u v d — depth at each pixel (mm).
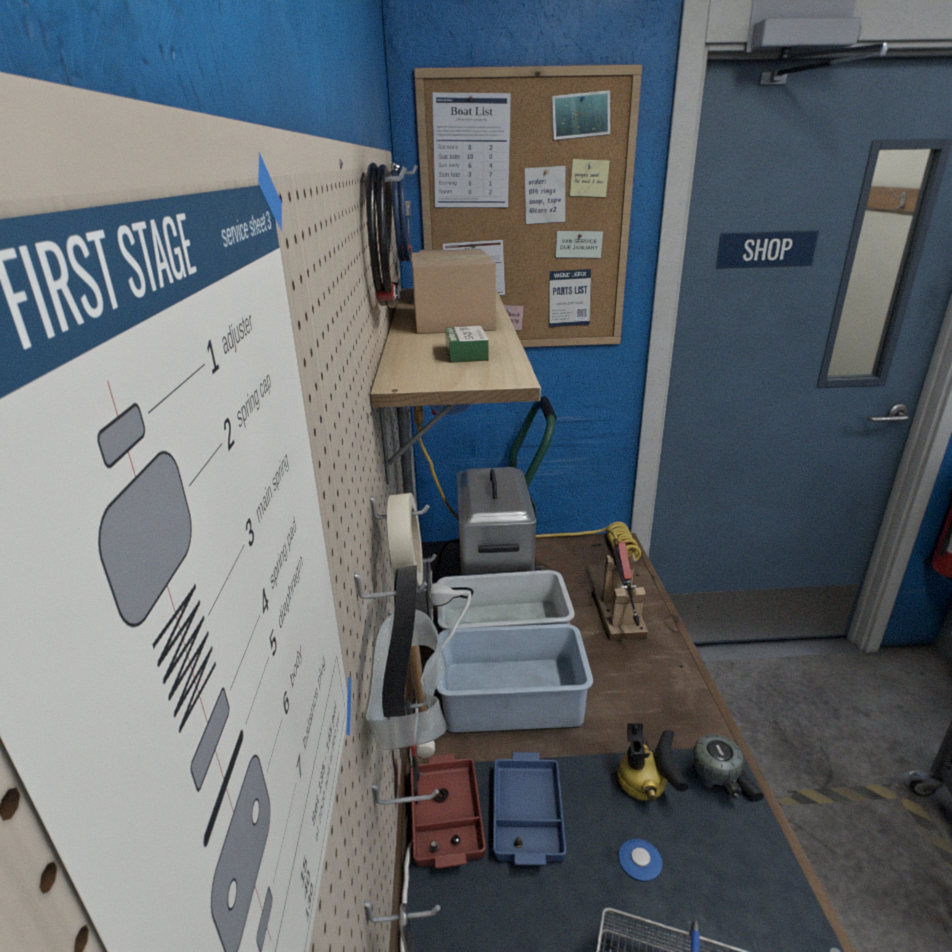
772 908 852
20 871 137
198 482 239
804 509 2350
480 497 1427
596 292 1871
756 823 961
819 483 2304
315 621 423
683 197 1761
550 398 2020
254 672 294
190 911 216
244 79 411
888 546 2376
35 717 142
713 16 1579
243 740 275
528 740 1110
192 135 251
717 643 2621
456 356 874
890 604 2456
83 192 172
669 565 2428
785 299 1998
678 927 833
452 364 870
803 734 2208
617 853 924
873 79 1742
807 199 1870
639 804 993
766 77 1720
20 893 137
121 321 187
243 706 277
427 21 1564
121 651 179
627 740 1106
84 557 163
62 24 212
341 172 627
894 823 1909
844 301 2008
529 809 985
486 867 909
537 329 1910
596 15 1578
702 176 1826
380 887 683
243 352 298
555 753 1085
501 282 1839
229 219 286
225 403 271
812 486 2308
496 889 881
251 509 299
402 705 568
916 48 1663
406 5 1548
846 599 2550
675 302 1905
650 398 2021
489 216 1762
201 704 232
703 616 2548
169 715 207
